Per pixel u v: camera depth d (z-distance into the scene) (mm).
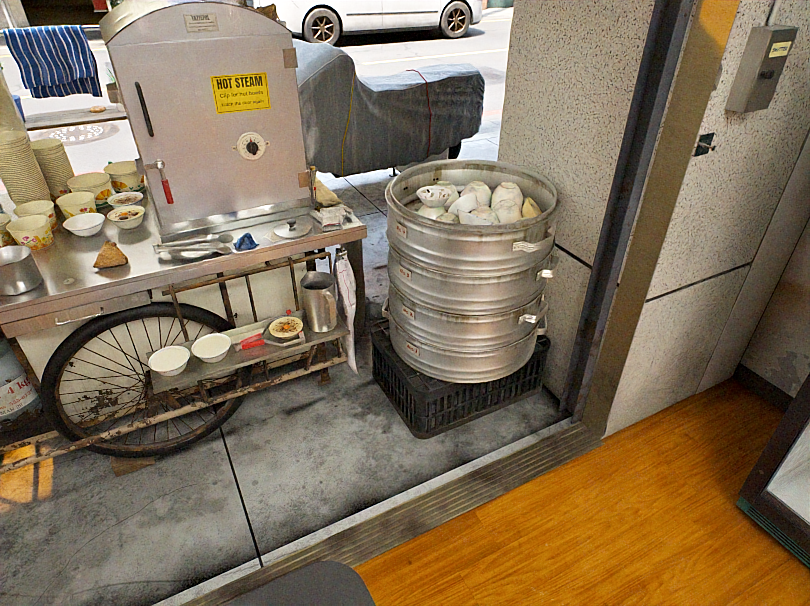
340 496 1875
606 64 1587
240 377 2001
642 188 1588
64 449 1742
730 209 1654
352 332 2153
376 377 2335
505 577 1642
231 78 1604
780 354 2168
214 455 2020
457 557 1694
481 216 1794
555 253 2028
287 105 1722
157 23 1461
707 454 2033
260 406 2230
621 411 2037
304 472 1958
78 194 1938
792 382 2154
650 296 1698
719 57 1285
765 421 2171
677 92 1406
